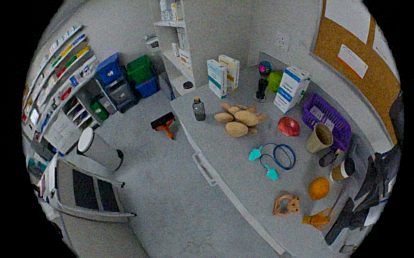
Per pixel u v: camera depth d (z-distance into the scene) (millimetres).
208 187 1129
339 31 189
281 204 267
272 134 410
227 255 664
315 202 241
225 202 1027
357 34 112
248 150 382
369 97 185
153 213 944
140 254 526
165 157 1341
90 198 500
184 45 987
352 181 226
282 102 449
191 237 806
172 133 1534
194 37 483
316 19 254
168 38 986
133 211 926
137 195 1051
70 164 473
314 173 302
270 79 516
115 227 579
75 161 1213
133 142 1471
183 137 1492
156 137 1508
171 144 1441
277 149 374
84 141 791
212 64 441
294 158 341
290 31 412
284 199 274
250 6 471
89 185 581
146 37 1483
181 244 749
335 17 160
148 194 1071
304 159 339
